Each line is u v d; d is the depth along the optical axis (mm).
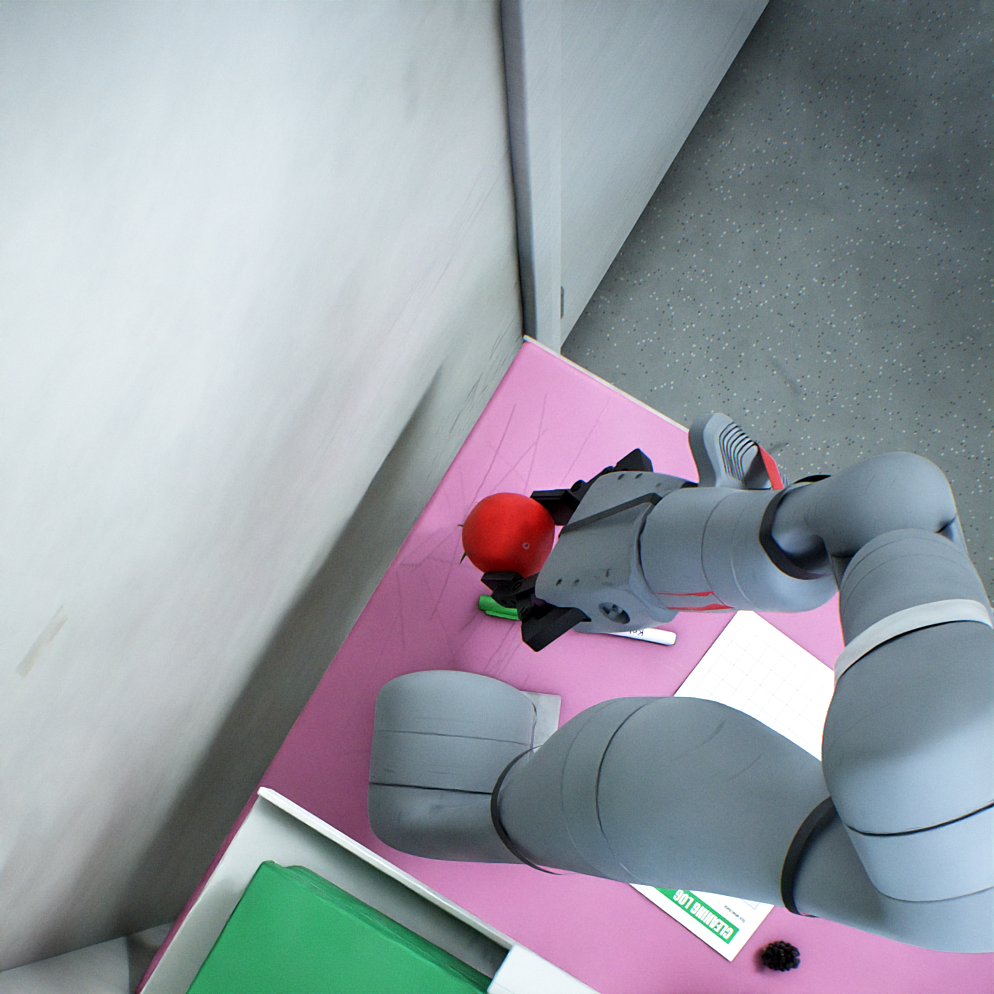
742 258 2149
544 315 1796
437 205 1221
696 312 2153
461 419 1786
